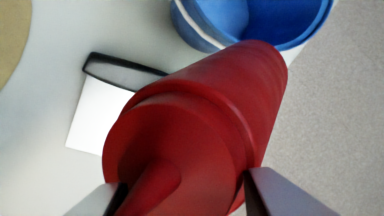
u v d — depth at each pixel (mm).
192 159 110
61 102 465
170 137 111
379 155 1547
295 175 1416
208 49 484
